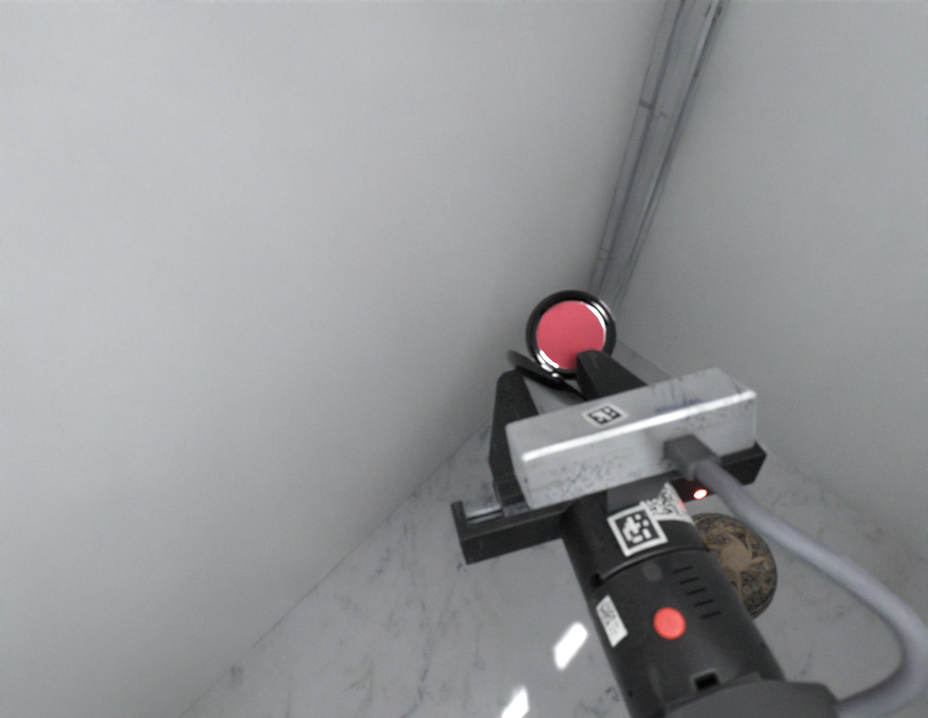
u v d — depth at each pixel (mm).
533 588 540
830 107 338
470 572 550
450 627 526
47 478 221
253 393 283
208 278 217
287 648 523
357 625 530
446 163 281
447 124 263
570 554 238
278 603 503
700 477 177
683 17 344
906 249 360
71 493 235
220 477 309
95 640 319
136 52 151
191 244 202
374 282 300
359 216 259
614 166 441
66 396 203
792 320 464
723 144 405
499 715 490
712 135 407
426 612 533
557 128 340
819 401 502
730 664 179
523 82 286
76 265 176
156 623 360
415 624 528
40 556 245
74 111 149
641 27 338
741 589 449
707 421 194
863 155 342
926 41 285
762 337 501
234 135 188
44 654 292
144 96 160
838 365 460
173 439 261
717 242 468
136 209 179
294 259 245
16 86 137
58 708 336
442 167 281
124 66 151
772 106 362
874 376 442
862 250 382
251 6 166
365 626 529
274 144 201
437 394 468
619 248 518
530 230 402
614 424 193
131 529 280
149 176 175
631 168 445
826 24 312
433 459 572
